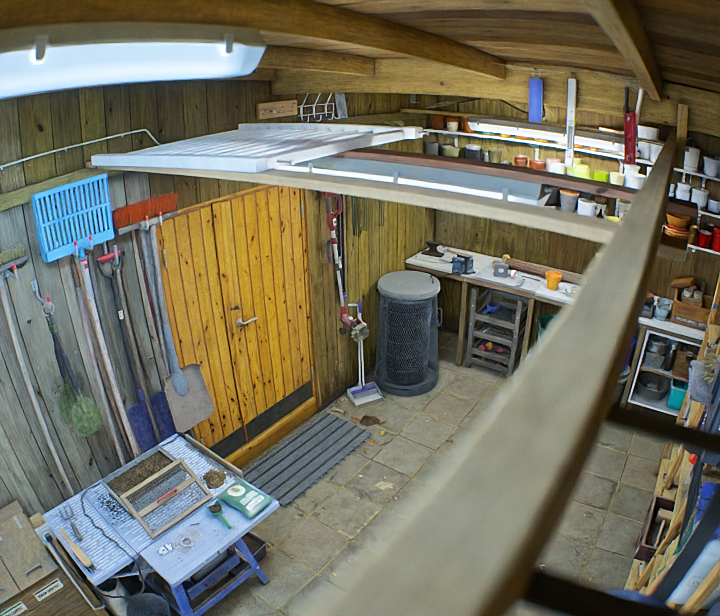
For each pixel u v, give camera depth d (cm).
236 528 202.9
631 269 37.2
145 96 223.3
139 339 255.3
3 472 194.3
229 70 88.0
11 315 190.7
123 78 73.8
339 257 366.9
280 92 287.9
